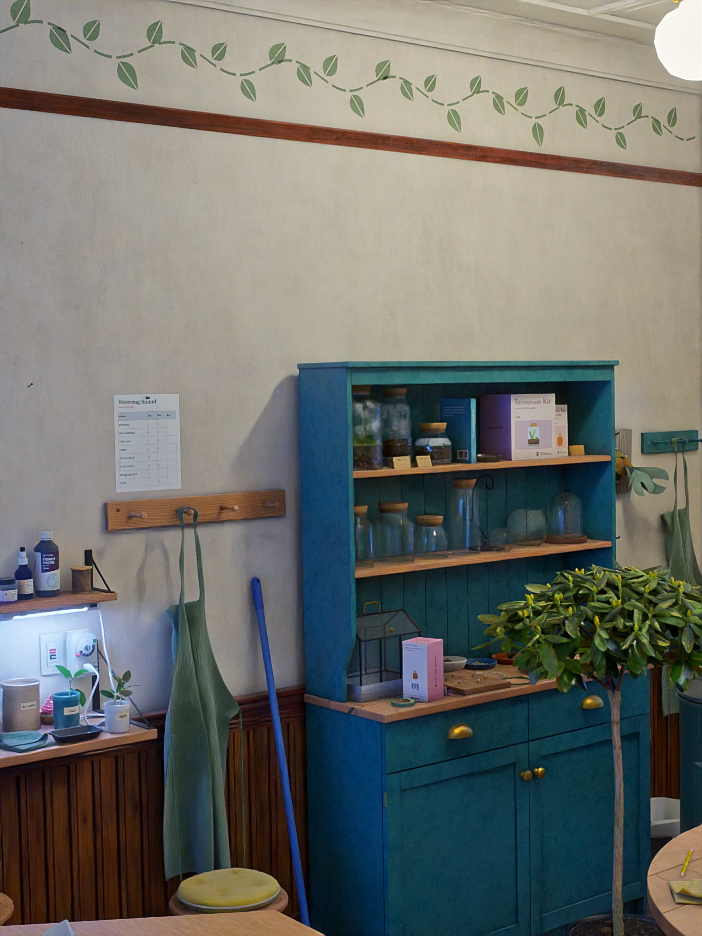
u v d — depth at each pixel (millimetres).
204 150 4260
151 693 4206
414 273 4783
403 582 4732
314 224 4520
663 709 5580
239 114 4332
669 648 5479
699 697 4626
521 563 5069
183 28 4202
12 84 3876
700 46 3881
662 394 5591
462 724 4397
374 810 4263
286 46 4432
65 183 3983
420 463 4489
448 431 4738
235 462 4363
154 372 4178
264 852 4459
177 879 4265
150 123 4136
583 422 5102
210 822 4151
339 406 4300
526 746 4577
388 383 4367
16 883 3941
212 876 4039
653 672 5600
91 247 4039
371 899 4295
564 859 4715
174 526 4236
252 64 4356
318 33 4506
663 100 5541
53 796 4003
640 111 5460
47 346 3965
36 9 3912
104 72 4046
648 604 3946
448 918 4400
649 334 5533
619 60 5331
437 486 4811
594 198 5316
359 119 4619
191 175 4235
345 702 4366
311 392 4405
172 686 4107
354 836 4345
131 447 4138
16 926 2982
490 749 4478
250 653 4420
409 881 4296
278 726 4351
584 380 4907
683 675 3936
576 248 5265
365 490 4619
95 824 4093
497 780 4512
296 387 4497
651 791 5605
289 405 4482
